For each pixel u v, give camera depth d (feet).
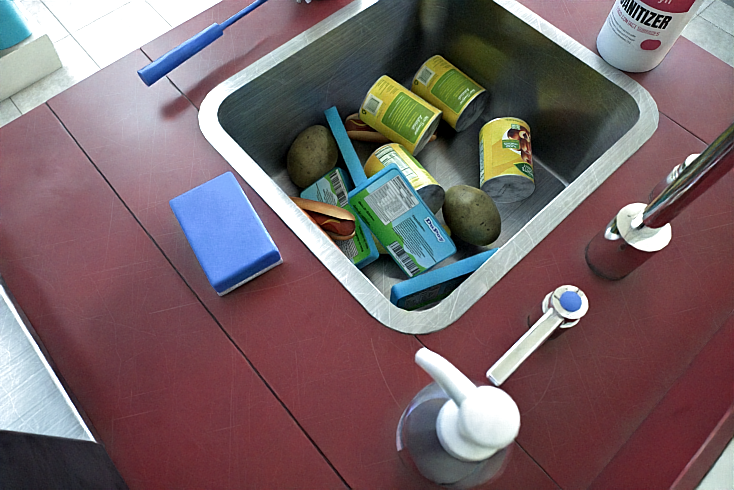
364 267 2.292
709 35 6.143
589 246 1.582
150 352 1.483
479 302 1.543
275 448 1.366
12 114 5.684
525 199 2.441
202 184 1.631
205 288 1.570
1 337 1.405
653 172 1.745
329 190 2.310
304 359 1.471
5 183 1.746
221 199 1.604
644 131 1.814
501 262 1.593
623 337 1.491
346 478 1.332
